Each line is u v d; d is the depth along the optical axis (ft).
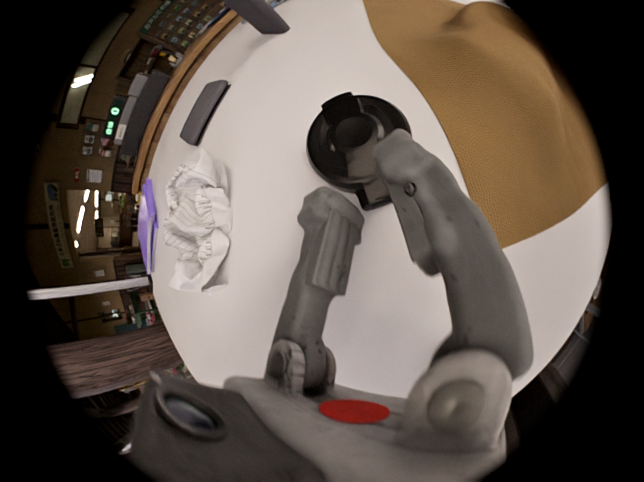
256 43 0.511
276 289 0.429
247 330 0.494
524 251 0.173
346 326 0.350
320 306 0.195
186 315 0.752
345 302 0.351
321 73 0.360
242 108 0.499
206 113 0.551
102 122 2.080
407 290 0.296
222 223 0.470
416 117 0.272
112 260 6.127
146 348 1.207
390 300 0.310
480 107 0.185
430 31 0.186
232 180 0.502
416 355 0.278
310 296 0.189
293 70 0.402
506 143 0.174
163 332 1.609
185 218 0.474
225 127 0.539
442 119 0.243
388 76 0.285
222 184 0.499
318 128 0.321
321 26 0.350
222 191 0.448
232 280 0.510
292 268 0.406
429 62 0.210
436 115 0.248
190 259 0.519
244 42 0.570
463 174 0.237
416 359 0.277
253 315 0.475
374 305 0.324
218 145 0.552
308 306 0.185
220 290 0.547
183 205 0.481
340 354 0.356
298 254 0.398
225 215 0.474
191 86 0.880
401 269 0.302
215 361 0.649
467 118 0.214
